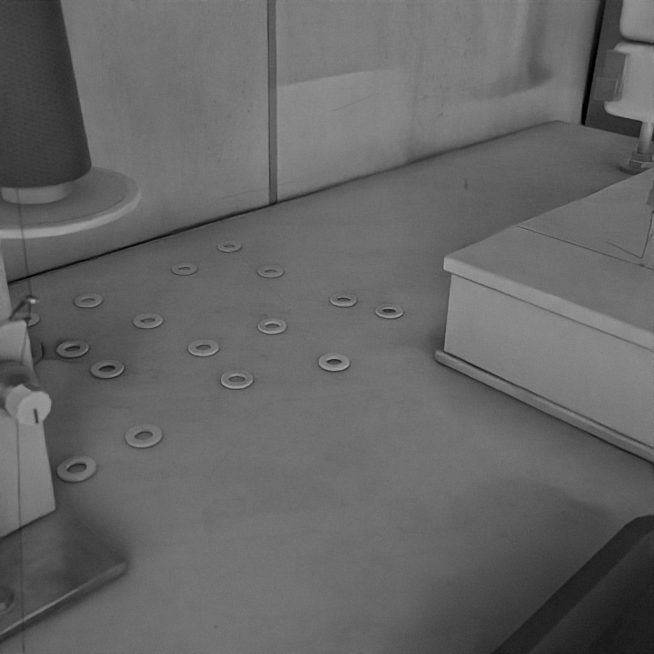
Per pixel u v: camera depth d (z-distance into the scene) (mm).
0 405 349
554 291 474
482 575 381
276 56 761
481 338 518
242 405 499
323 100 823
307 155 834
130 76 663
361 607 362
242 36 727
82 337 568
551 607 338
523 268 501
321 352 557
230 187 777
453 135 995
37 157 400
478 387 523
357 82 848
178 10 673
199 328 583
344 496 427
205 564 383
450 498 428
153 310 606
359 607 362
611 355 456
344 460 454
